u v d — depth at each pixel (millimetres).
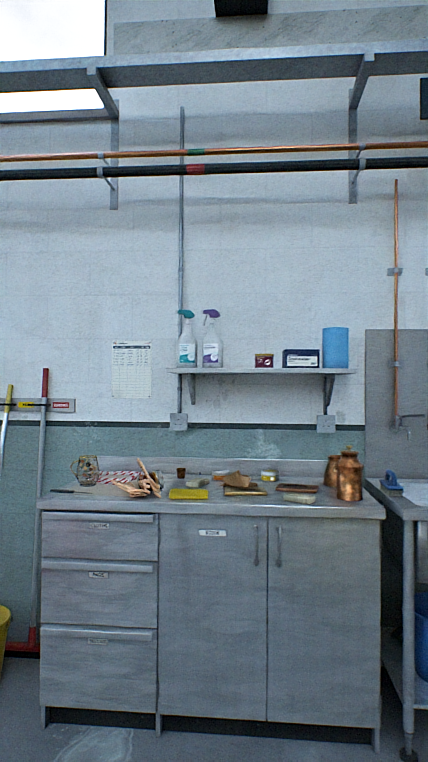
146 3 2487
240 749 1774
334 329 2199
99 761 1712
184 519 1817
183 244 2446
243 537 1797
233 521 1801
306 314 2386
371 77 2382
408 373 2324
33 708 1992
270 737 1833
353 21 2350
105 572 1837
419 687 1827
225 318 2420
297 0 2421
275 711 1774
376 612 1751
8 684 2151
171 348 2441
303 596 1774
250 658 1786
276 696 1775
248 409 2402
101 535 1843
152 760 1719
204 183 2443
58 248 2502
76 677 1840
